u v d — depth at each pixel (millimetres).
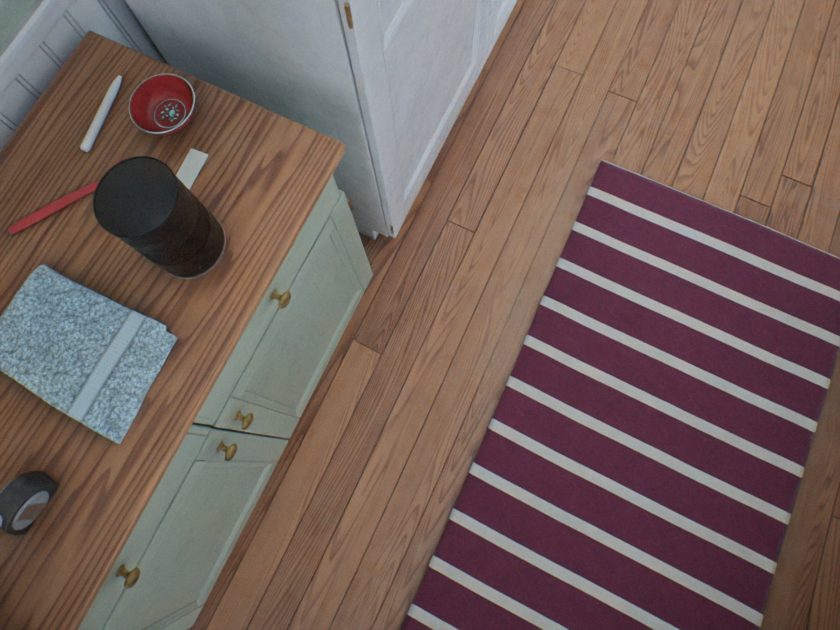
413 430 1711
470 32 1648
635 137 1949
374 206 1607
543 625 1531
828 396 1661
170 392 935
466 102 2032
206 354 950
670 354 1723
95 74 1133
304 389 1603
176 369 946
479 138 1986
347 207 1278
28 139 1098
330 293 1460
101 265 1010
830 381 1673
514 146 1968
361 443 1710
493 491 1638
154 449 910
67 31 1163
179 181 848
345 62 1012
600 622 1524
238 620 1587
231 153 1060
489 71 2064
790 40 2023
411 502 1653
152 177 901
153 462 904
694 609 1517
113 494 893
